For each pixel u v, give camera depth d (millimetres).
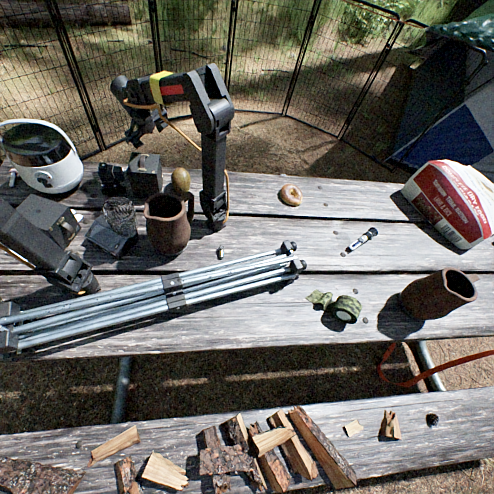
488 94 2006
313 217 976
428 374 1441
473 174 1088
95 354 609
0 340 503
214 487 710
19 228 467
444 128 2255
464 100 2115
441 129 2266
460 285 718
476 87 2114
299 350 1457
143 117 705
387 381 1430
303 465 775
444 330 798
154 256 772
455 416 974
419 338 771
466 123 2181
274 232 896
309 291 794
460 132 2229
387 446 884
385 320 783
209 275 654
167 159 2111
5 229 442
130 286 652
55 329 579
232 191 969
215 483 715
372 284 847
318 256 872
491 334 822
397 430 883
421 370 1511
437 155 2399
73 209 832
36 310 547
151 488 733
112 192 874
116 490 720
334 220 1004
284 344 695
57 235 688
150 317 675
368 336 747
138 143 820
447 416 969
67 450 746
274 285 785
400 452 881
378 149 2698
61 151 730
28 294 656
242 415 863
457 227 968
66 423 1123
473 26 1685
